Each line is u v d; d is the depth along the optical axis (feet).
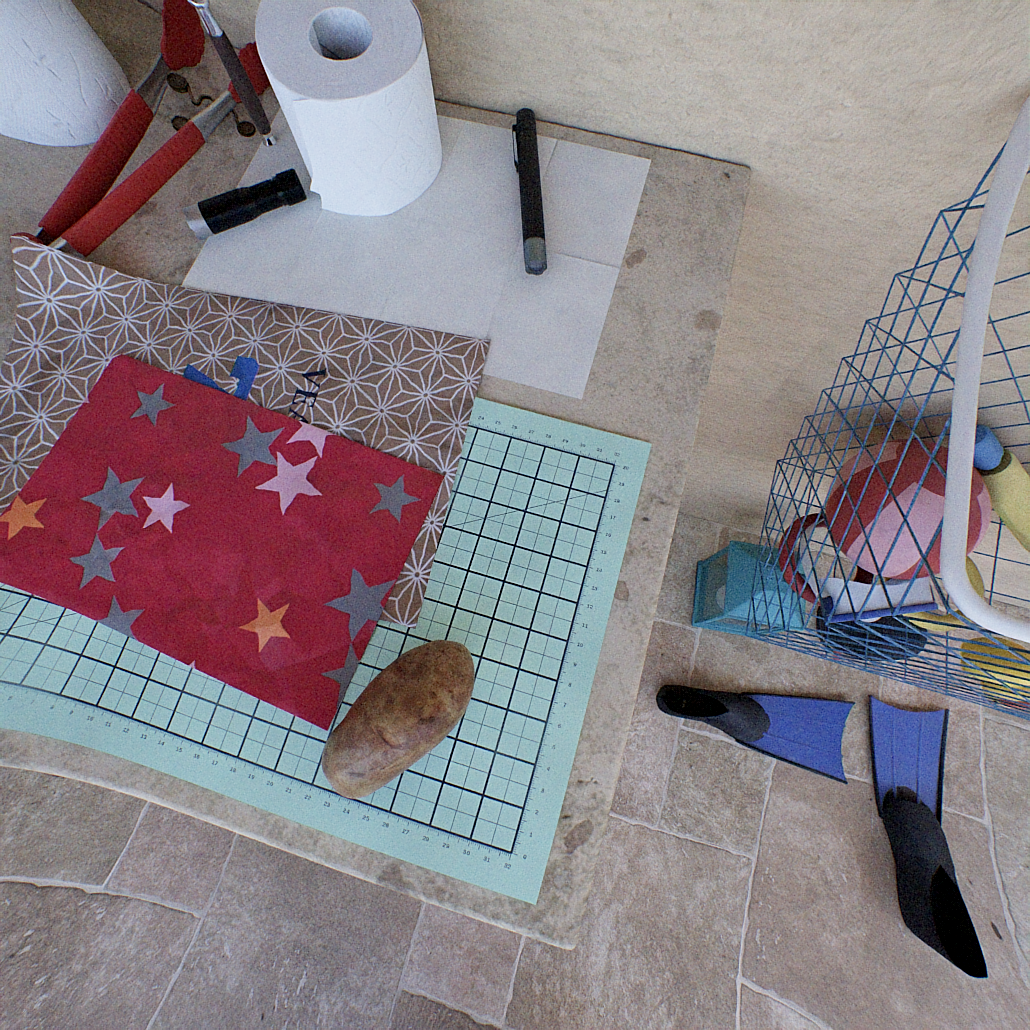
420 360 1.368
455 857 1.068
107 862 3.705
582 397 1.345
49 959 3.601
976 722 3.876
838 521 2.302
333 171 1.371
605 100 1.500
